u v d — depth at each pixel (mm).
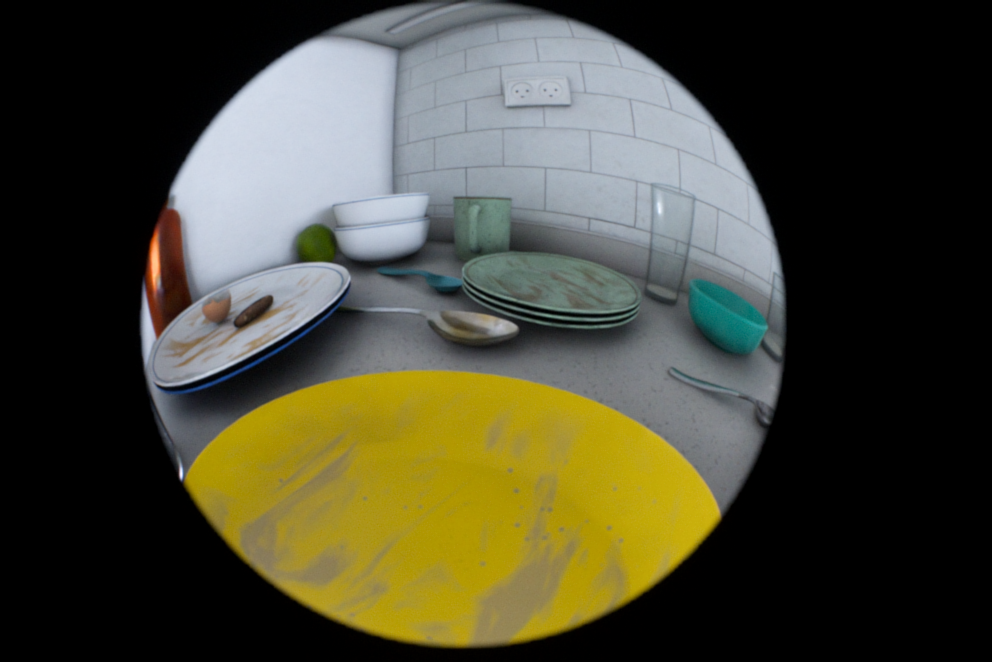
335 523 62
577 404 101
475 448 96
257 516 52
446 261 376
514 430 99
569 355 165
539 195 384
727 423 84
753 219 158
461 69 327
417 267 350
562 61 232
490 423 103
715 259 244
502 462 91
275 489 66
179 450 58
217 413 98
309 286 253
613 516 61
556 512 69
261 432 81
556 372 150
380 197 294
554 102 282
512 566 52
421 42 316
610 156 288
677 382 129
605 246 354
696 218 243
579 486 76
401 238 333
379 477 83
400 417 105
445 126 410
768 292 173
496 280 245
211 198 212
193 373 103
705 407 103
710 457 71
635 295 197
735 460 59
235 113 161
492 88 326
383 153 482
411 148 471
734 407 92
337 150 388
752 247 180
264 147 259
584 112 273
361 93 358
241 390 121
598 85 230
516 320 210
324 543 53
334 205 311
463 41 282
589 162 313
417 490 80
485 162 407
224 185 225
